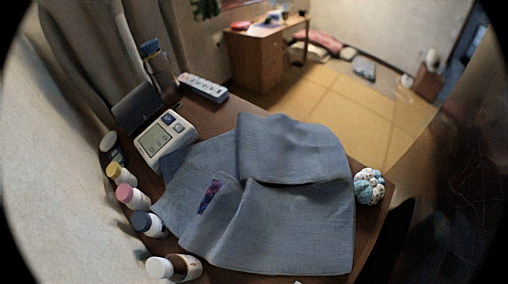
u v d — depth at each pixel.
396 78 2.180
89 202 0.199
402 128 1.560
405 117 1.658
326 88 1.996
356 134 1.560
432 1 1.037
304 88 2.006
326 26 2.665
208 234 0.271
